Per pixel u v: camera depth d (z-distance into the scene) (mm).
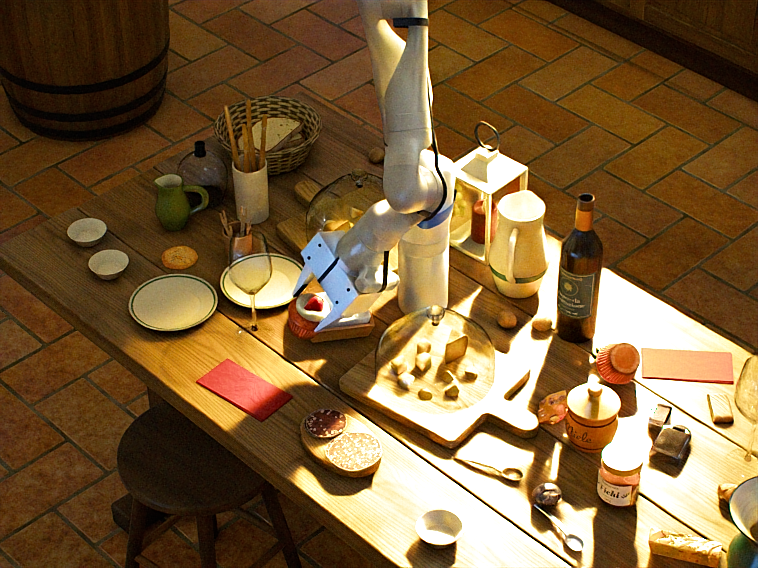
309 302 2859
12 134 4957
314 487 2801
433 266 3051
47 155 4869
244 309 3153
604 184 4723
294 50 5287
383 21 2721
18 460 3928
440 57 5244
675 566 2659
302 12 5464
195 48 5305
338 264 2770
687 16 5019
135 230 3342
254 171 3327
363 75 5171
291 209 3388
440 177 2683
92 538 3740
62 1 4581
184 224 3332
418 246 3020
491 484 2801
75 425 4014
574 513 2748
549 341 3072
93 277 3231
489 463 2822
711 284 4382
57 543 3730
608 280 3203
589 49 5267
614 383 2984
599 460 2840
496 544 2700
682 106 5017
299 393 2976
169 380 3006
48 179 4779
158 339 3091
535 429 2874
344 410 2941
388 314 3136
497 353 3016
